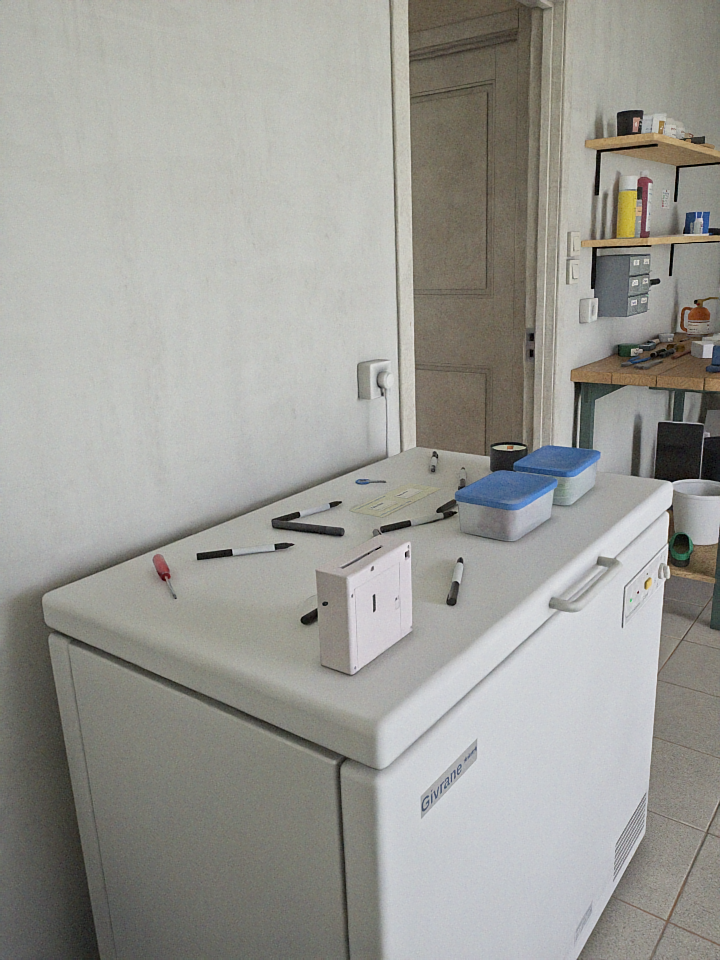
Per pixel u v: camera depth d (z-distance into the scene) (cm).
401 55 173.7
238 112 140.0
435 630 97.0
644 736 163.1
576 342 279.8
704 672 247.0
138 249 127.1
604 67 266.3
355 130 166.5
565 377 276.1
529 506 130.1
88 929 138.2
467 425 322.9
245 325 148.6
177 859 107.0
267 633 98.0
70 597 110.8
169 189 130.4
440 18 280.9
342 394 175.4
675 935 154.3
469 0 273.1
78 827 123.4
